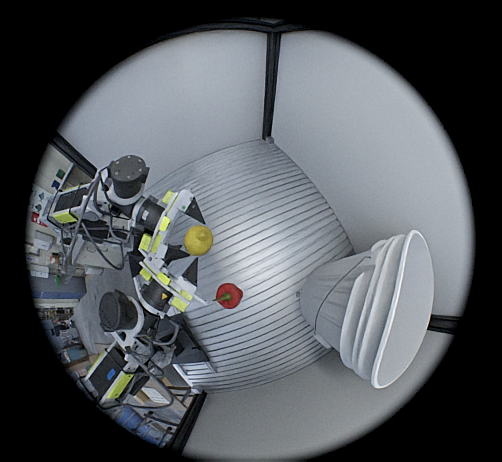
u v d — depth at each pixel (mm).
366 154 192
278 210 474
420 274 94
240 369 319
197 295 234
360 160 225
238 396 237
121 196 118
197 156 550
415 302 90
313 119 270
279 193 508
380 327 67
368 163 204
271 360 330
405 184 117
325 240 443
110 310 80
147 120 211
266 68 153
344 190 359
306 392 173
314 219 464
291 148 498
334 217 467
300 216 468
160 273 197
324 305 227
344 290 180
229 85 223
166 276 200
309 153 417
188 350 309
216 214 474
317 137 321
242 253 436
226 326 372
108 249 802
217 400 216
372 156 177
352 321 124
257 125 497
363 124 133
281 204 481
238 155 560
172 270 422
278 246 440
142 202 172
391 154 115
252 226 463
